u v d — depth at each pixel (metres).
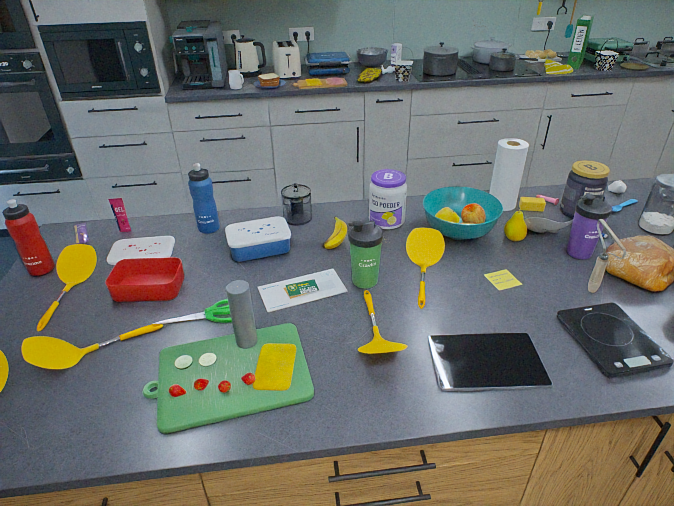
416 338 1.212
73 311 1.316
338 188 3.393
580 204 1.402
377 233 1.285
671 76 3.240
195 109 2.965
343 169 3.316
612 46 3.274
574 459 1.178
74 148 3.025
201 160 3.152
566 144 3.427
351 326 1.251
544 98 3.213
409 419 1.019
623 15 3.560
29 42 2.652
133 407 1.055
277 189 3.338
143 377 1.124
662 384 1.084
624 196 1.791
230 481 1.048
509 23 3.490
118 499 1.033
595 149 3.480
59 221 3.265
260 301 1.338
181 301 1.343
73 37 2.665
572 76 3.131
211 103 2.958
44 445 0.983
